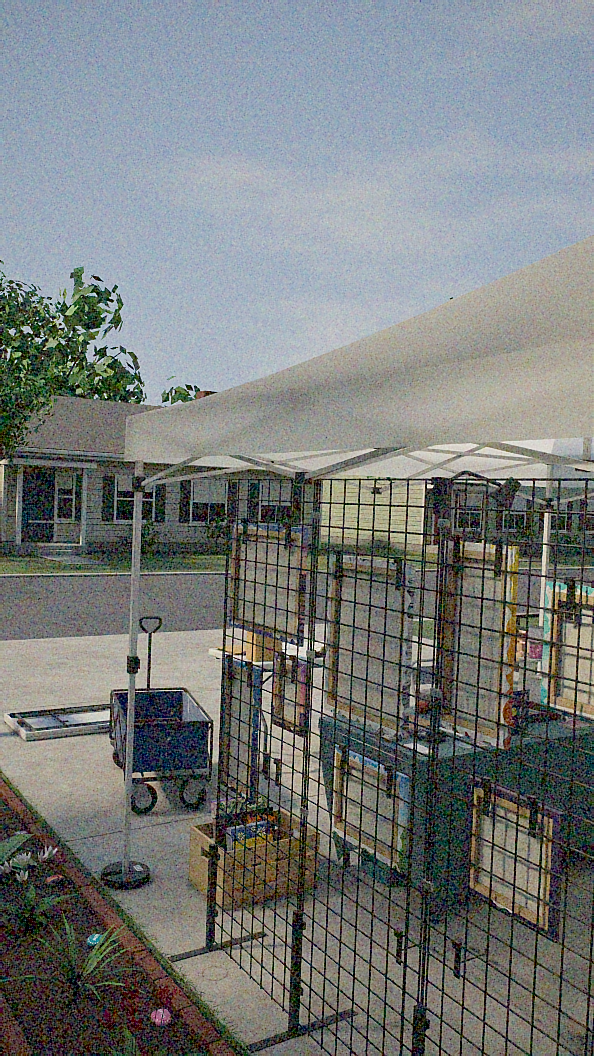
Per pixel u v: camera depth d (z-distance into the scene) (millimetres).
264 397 2871
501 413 1965
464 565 2248
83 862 4133
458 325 3217
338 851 4201
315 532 2823
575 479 1949
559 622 2006
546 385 1857
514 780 3816
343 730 3982
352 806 2686
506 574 2116
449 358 2716
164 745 4816
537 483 5407
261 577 3180
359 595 2671
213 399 3686
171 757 4831
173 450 3480
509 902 2111
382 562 2550
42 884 3809
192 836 3949
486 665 2212
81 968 3149
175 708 5670
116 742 5214
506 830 2144
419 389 2210
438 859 3607
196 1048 2718
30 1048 2640
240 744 3295
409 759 3586
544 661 2030
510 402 1943
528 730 4062
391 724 2505
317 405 2603
